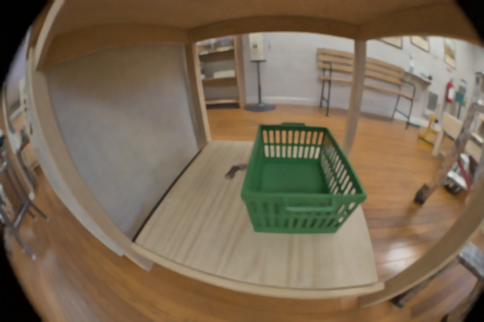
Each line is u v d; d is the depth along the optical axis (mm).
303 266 332
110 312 255
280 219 370
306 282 297
